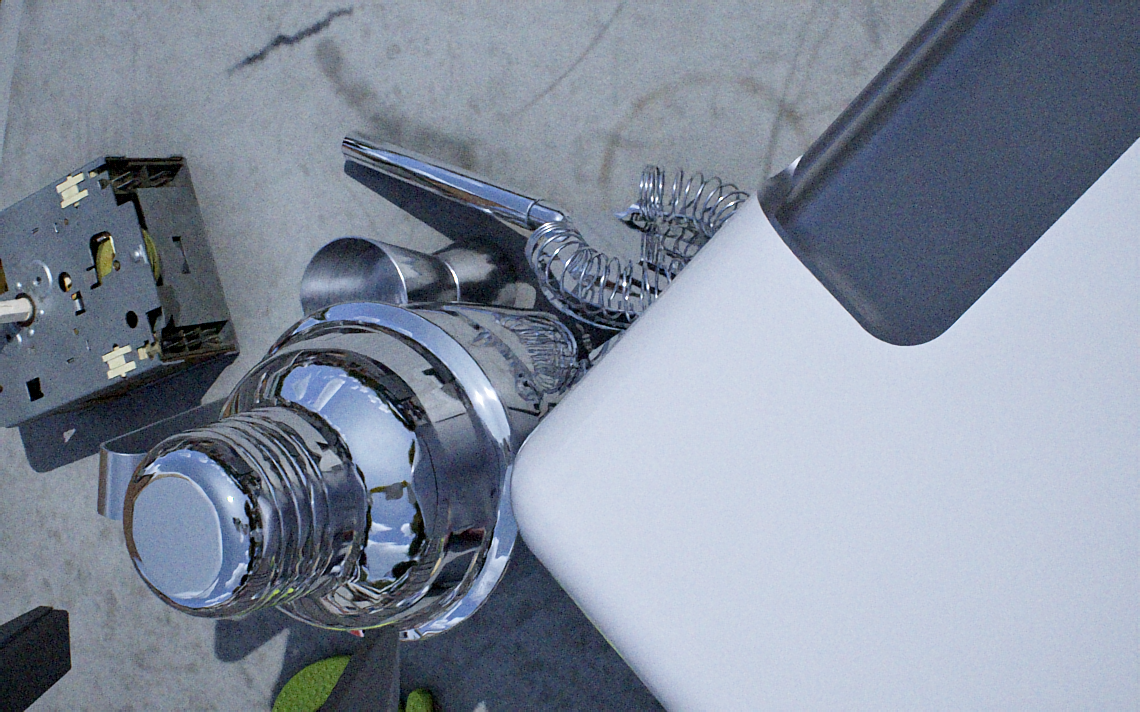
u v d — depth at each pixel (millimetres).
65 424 659
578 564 302
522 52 532
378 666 146
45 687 155
